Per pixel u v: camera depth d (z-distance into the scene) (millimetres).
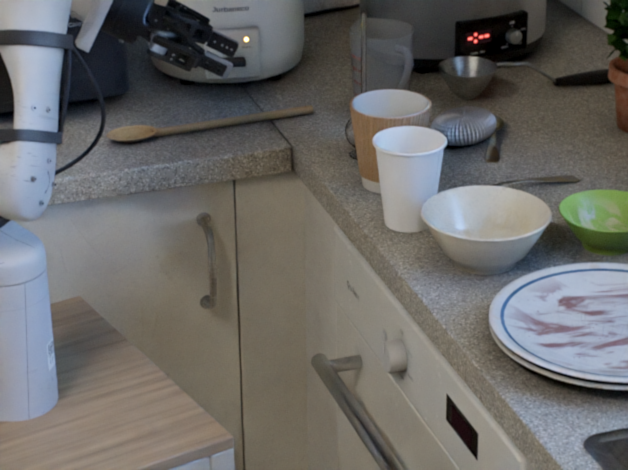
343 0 2924
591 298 1905
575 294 1912
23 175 1824
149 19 2126
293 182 2395
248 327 2469
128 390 2016
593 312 1876
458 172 2264
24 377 1937
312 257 2412
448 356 1886
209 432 1932
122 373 2052
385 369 2047
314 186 2281
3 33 1821
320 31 2780
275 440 2566
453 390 1899
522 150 2329
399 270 2009
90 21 2078
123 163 2302
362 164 2200
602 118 2430
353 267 2183
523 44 2601
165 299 2407
